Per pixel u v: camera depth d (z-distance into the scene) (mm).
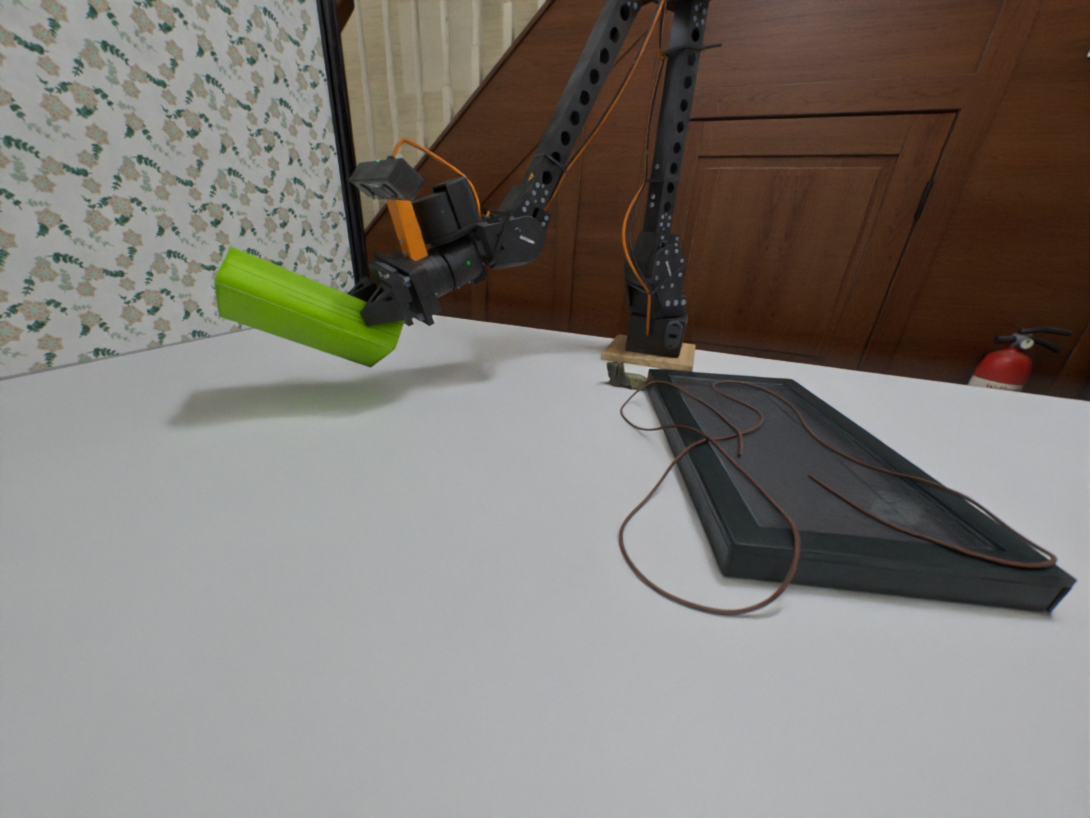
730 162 1227
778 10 1067
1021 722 201
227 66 708
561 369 679
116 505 320
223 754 175
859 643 237
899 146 1085
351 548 289
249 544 288
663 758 181
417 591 257
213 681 203
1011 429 530
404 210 455
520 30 2061
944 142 1054
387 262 480
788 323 1330
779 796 170
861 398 613
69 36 536
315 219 921
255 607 242
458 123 1439
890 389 657
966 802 171
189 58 657
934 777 179
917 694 212
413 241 475
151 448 399
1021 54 957
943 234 1120
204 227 721
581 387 605
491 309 1673
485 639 229
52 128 538
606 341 865
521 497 352
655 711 199
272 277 415
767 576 275
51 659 209
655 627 241
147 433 425
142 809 158
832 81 1082
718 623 245
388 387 572
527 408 526
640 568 283
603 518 331
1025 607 262
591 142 1326
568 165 533
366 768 173
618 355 724
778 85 1117
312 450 408
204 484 349
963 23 970
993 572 254
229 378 578
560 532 313
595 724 192
